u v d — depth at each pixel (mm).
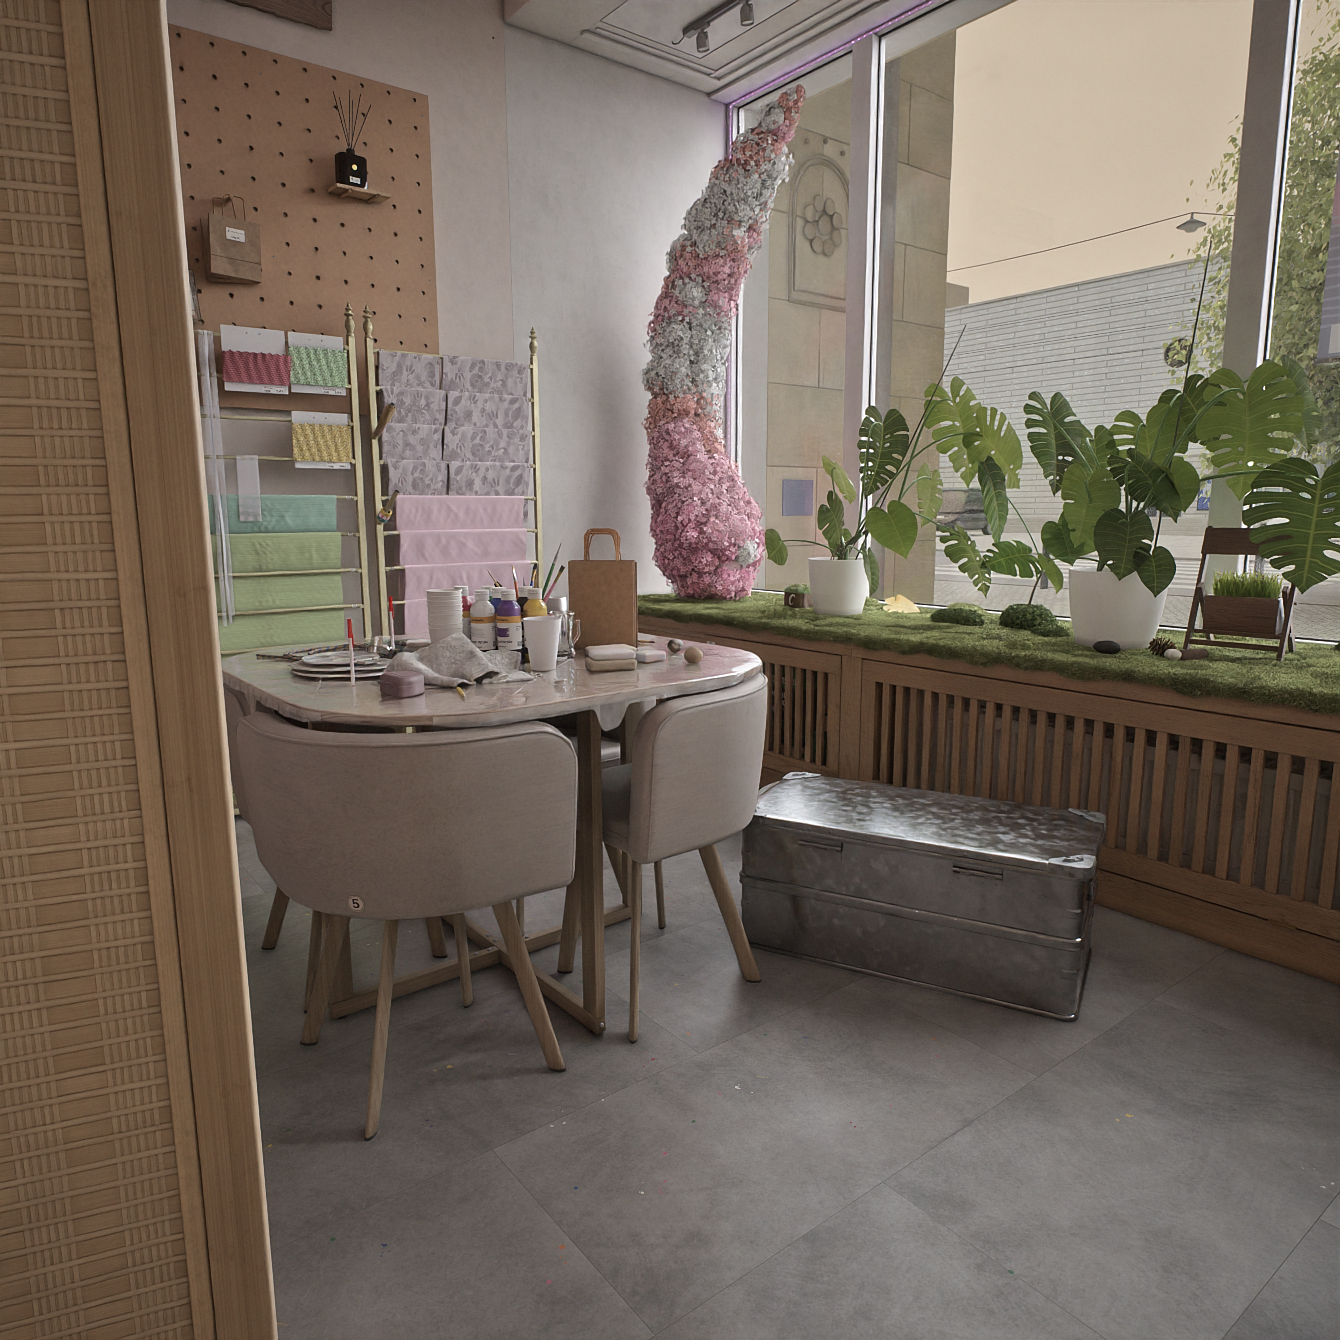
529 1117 1689
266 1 3319
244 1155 571
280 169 3402
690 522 4131
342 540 3744
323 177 3495
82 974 531
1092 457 3048
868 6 3775
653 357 4554
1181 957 2274
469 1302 1294
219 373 3363
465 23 3787
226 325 3265
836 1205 1470
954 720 2887
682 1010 2047
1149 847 2448
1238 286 2931
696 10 3799
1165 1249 1379
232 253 3248
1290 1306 1279
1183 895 2391
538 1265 1357
